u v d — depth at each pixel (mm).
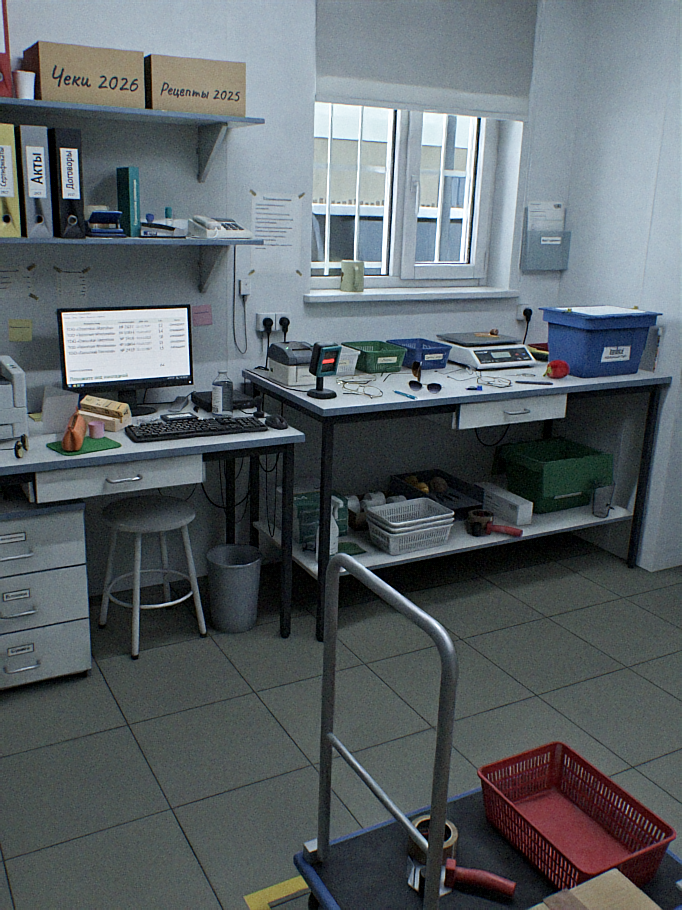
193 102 2733
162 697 2643
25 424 2634
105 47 2806
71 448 2507
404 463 3840
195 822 2121
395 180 3628
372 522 3228
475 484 3713
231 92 2779
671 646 3064
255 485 3402
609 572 3672
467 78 3459
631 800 1857
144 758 2355
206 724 2516
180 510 2913
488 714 2615
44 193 2564
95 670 2779
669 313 3465
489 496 3635
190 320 2998
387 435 3755
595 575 3637
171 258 3093
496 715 2612
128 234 2838
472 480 4060
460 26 3385
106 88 2599
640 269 3568
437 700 2680
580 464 3603
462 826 1925
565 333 3403
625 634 3139
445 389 3085
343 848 1847
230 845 2050
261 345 3353
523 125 3669
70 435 2496
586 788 2066
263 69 3073
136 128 2918
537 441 3851
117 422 2757
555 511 3680
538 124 3705
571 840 1888
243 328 3298
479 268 3913
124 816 2133
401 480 3664
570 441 3877
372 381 3177
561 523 3542
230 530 3395
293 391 2966
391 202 3664
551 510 3662
